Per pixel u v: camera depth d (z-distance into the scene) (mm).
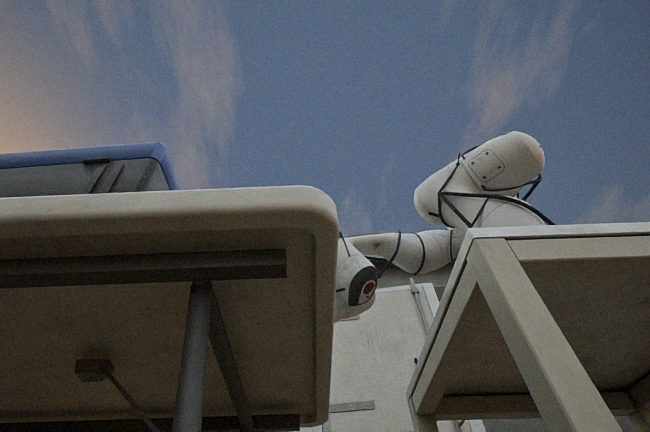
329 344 554
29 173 527
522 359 292
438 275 5023
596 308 450
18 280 407
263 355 605
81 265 407
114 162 530
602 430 238
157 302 504
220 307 514
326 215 386
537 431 3231
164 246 432
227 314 526
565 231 369
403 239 990
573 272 357
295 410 756
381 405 1910
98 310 515
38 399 704
